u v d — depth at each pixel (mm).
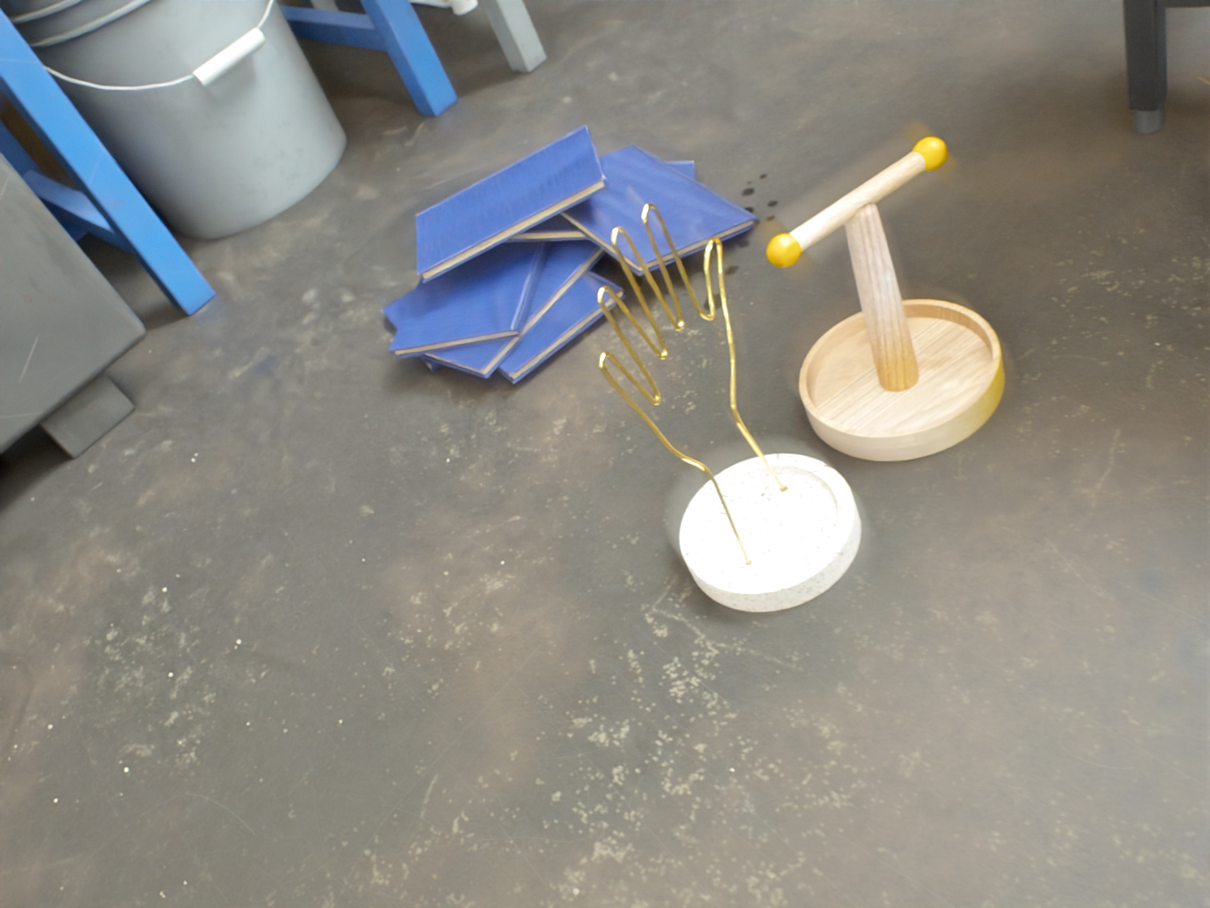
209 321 1263
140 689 883
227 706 836
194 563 969
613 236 601
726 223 999
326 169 1419
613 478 859
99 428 1164
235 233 1398
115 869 766
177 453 1098
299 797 754
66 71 1250
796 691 676
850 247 725
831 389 825
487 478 911
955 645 660
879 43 1166
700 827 638
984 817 586
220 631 897
